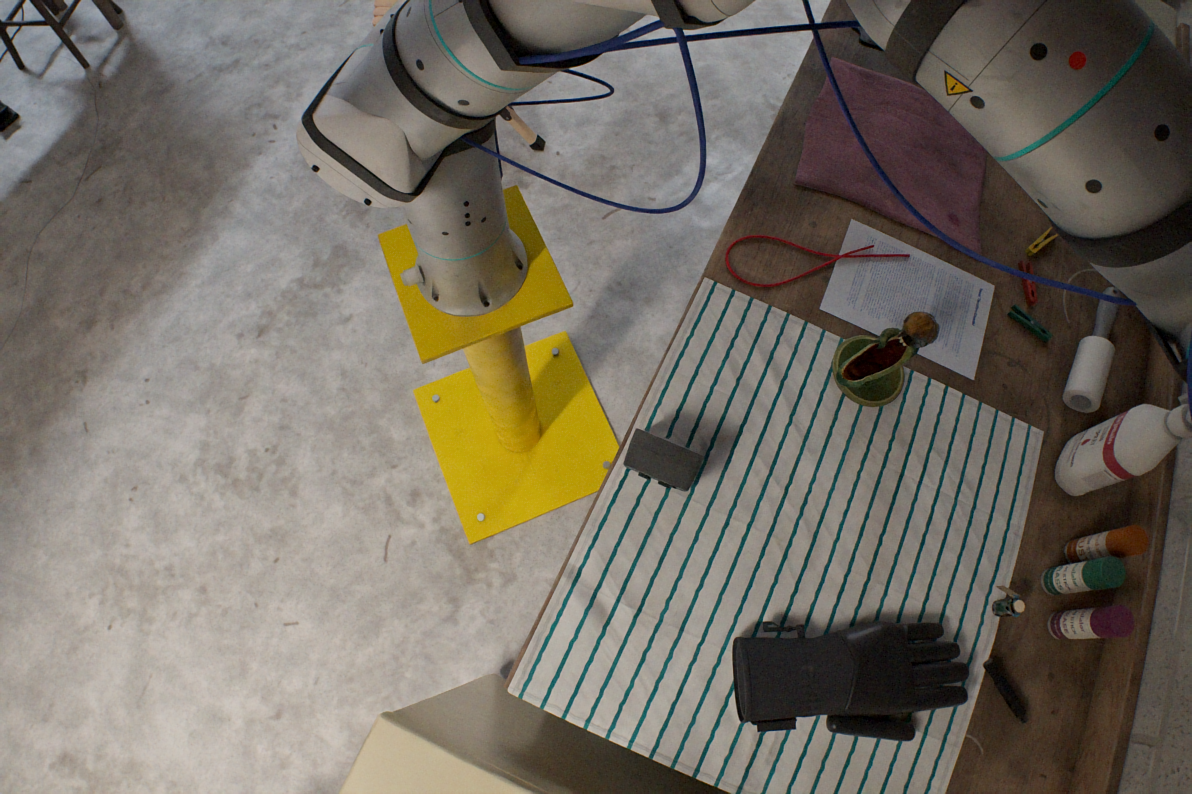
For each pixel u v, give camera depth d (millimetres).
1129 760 649
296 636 1510
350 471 1658
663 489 803
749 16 2296
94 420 1668
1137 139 270
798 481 813
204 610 1516
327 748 1425
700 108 352
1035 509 812
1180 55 268
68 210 1906
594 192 1979
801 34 2277
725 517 794
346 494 1637
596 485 1662
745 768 695
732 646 733
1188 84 263
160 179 1955
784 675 684
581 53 335
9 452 1622
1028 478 826
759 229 939
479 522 1617
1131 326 919
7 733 1375
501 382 1228
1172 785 583
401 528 1615
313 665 1489
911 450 833
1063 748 707
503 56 373
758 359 867
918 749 706
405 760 637
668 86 2146
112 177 1955
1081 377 835
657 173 2014
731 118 2109
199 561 1557
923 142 1013
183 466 1638
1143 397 877
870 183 974
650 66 2176
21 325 1758
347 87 507
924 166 995
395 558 1589
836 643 709
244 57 2151
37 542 1542
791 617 756
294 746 1421
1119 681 695
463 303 899
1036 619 762
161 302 1801
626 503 795
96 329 1763
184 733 1411
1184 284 311
